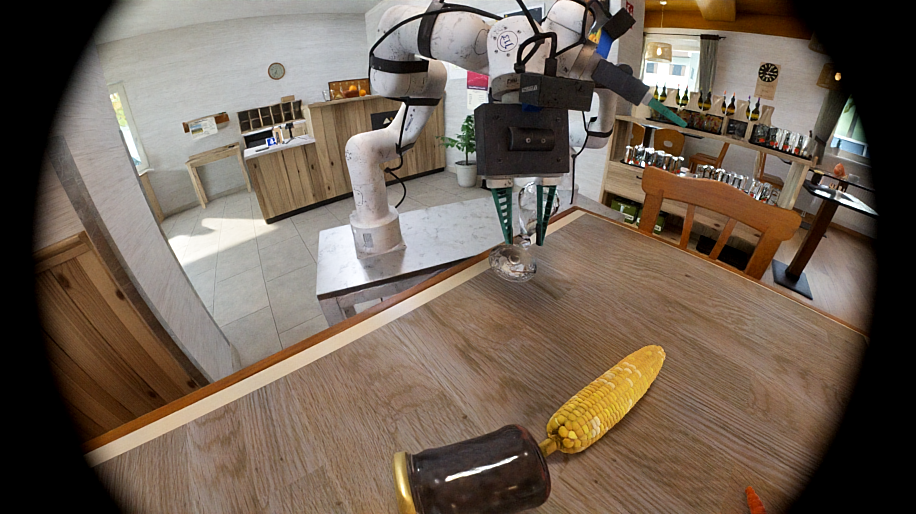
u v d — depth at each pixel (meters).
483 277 0.458
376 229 0.640
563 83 0.234
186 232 2.601
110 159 0.505
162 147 2.847
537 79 0.234
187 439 0.205
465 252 0.669
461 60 0.352
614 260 0.482
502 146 0.328
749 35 2.279
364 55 4.293
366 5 3.533
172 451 0.189
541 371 0.299
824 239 1.934
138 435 0.193
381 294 0.610
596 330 0.344
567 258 0.495
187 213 3.220
